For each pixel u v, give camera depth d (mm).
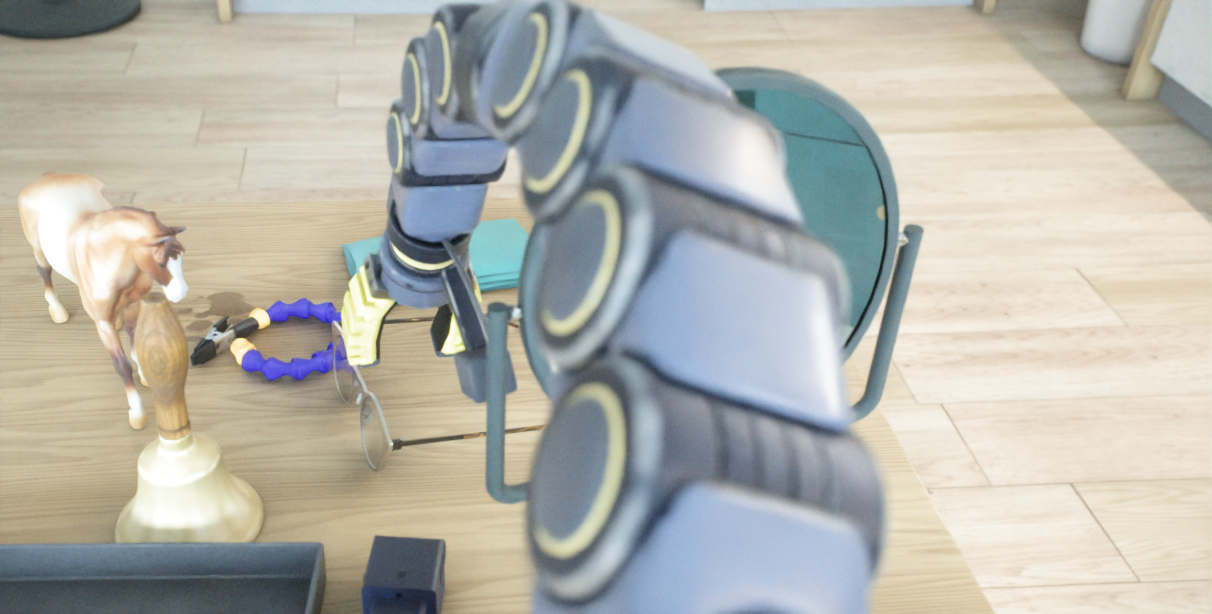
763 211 304
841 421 266
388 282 661
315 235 994
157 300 628
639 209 272
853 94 3096
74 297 908
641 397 243
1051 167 2785
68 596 666
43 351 852
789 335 271
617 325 270
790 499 249
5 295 907
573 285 282
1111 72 3240
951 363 2150
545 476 262
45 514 722
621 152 298
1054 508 1855
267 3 3409
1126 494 1886
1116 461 1949
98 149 2708
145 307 626
